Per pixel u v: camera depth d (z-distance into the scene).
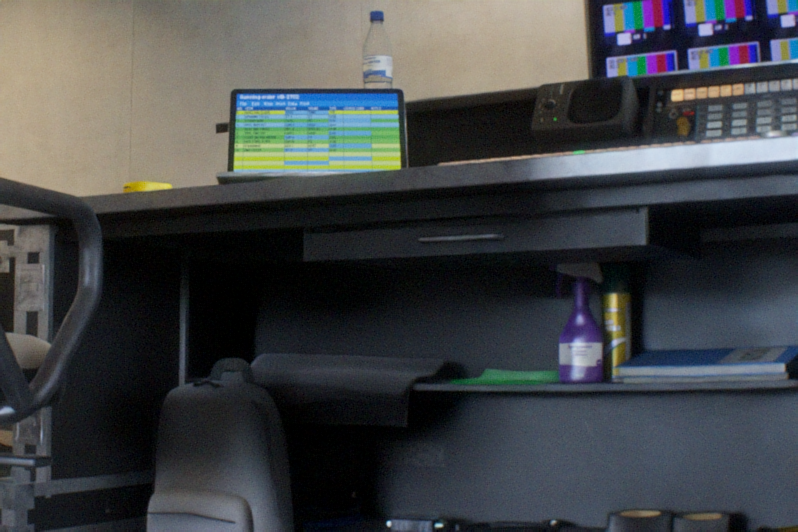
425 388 2.151
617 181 1.531
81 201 1.444
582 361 2.034
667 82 2.130
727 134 1.984
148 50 5.463
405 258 1.860
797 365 1.926
